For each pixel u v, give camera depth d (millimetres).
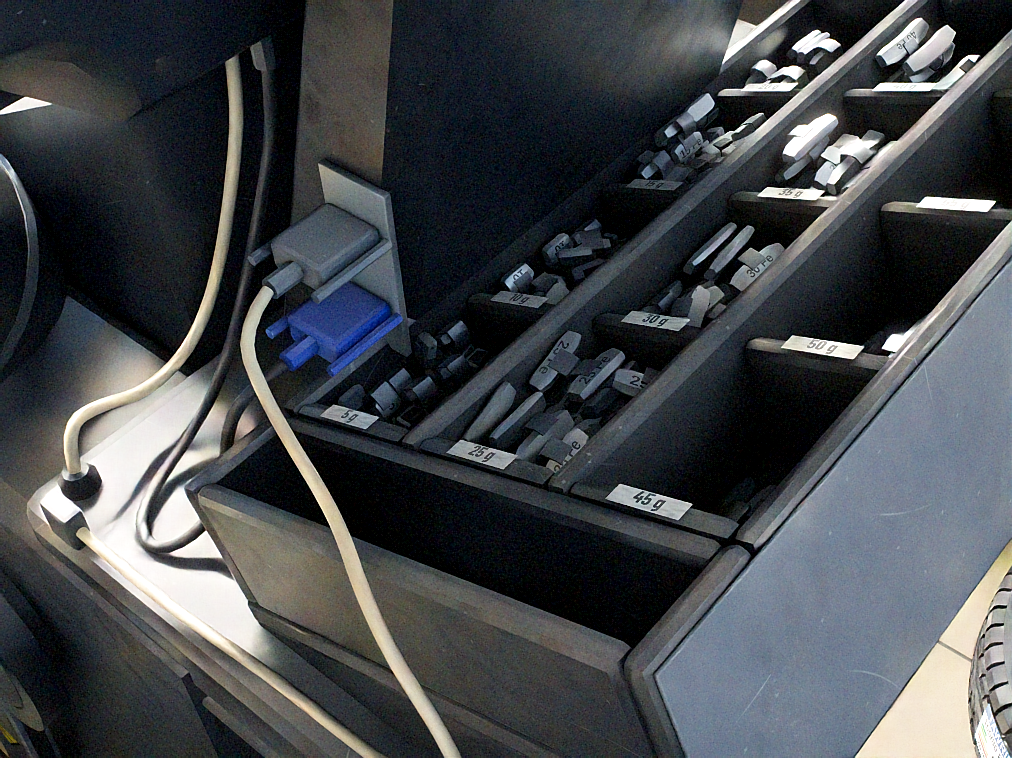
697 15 715
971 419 527
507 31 556
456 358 646
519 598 552
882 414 478
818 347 538
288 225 778
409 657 530
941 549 526
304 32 556
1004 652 1512
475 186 625
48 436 750
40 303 764
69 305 825
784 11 842
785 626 455
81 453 740
